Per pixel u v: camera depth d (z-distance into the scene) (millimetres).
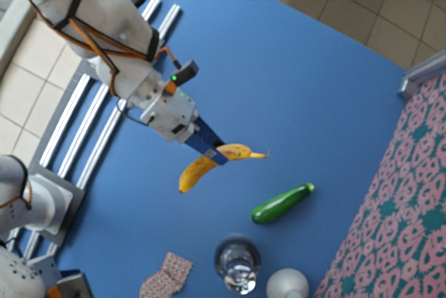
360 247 817
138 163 950
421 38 1862
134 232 940
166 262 931
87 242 939
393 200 772
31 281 376
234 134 953
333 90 959
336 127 953
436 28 1866
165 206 944
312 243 937
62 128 936
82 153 952
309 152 950
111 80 578
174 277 929
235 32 968
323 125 954
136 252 937
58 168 950
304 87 959
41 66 1860
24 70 1860
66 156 931
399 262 619
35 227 841
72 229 941
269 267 934
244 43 967
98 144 933
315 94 958
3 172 584
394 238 684
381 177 899
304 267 933
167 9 973
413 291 528
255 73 962
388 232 722
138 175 948
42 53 1865
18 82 1856
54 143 933
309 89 959
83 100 960
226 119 955
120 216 942
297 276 867
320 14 1871
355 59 963
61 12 470
